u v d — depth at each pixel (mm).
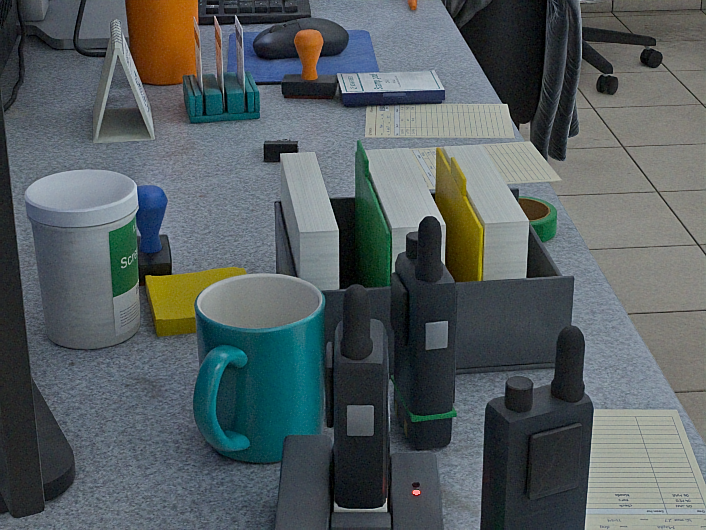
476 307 969
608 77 3938
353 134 1434
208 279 1098
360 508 777
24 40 1673
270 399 866
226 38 1747
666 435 917
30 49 1707
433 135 1428
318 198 992
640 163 3479
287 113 1493
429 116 1481
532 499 729
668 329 2692
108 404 956
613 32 4130
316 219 959
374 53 1674
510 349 986
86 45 1702
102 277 1003
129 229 1008
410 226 947
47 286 1013
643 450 901
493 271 968
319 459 810
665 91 3983
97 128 1407
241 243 1193
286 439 830
